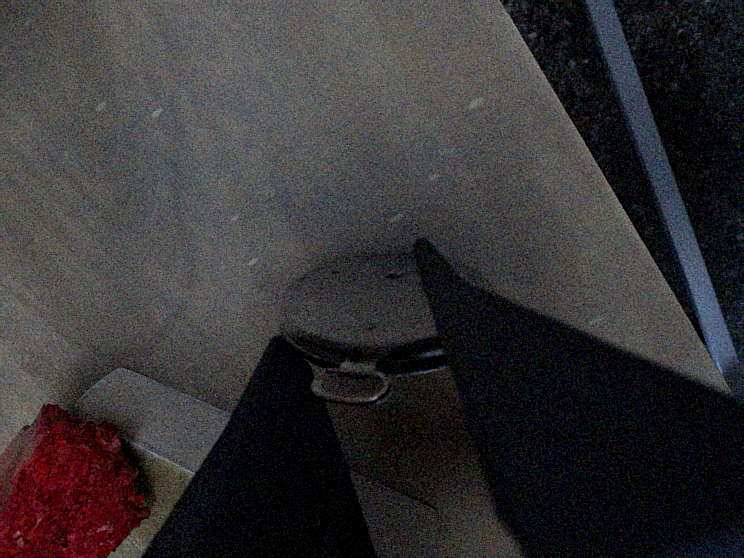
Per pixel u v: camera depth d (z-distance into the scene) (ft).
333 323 0.348
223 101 0.472
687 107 2.818
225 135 0.485
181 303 0.575
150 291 0.579
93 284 0.595
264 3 0.431
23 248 0.600
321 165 0.473
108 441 0.503
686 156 2.910
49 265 0.600
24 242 0.596
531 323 0.192
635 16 2.716
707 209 2.988
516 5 2.827
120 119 0.505
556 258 0.454
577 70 2.876
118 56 0.480
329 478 0.328
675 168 2.946
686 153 2.904
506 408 0.165
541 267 0.461
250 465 0.276
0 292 0.636
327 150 0.467
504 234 0.457
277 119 0.467
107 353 0.632
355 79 0.437
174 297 0.574
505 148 0.429
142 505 0.589
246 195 0.504
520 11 2.833
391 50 0.421
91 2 0.467
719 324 2.774
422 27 0.409
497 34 0.398
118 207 0.545
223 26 0.446
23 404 0.709
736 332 3.215
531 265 0.462
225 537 0.237
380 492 0.592
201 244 0.538
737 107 2.762
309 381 0.375
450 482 0.580
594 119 2.950
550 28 2.830
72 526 0.480
